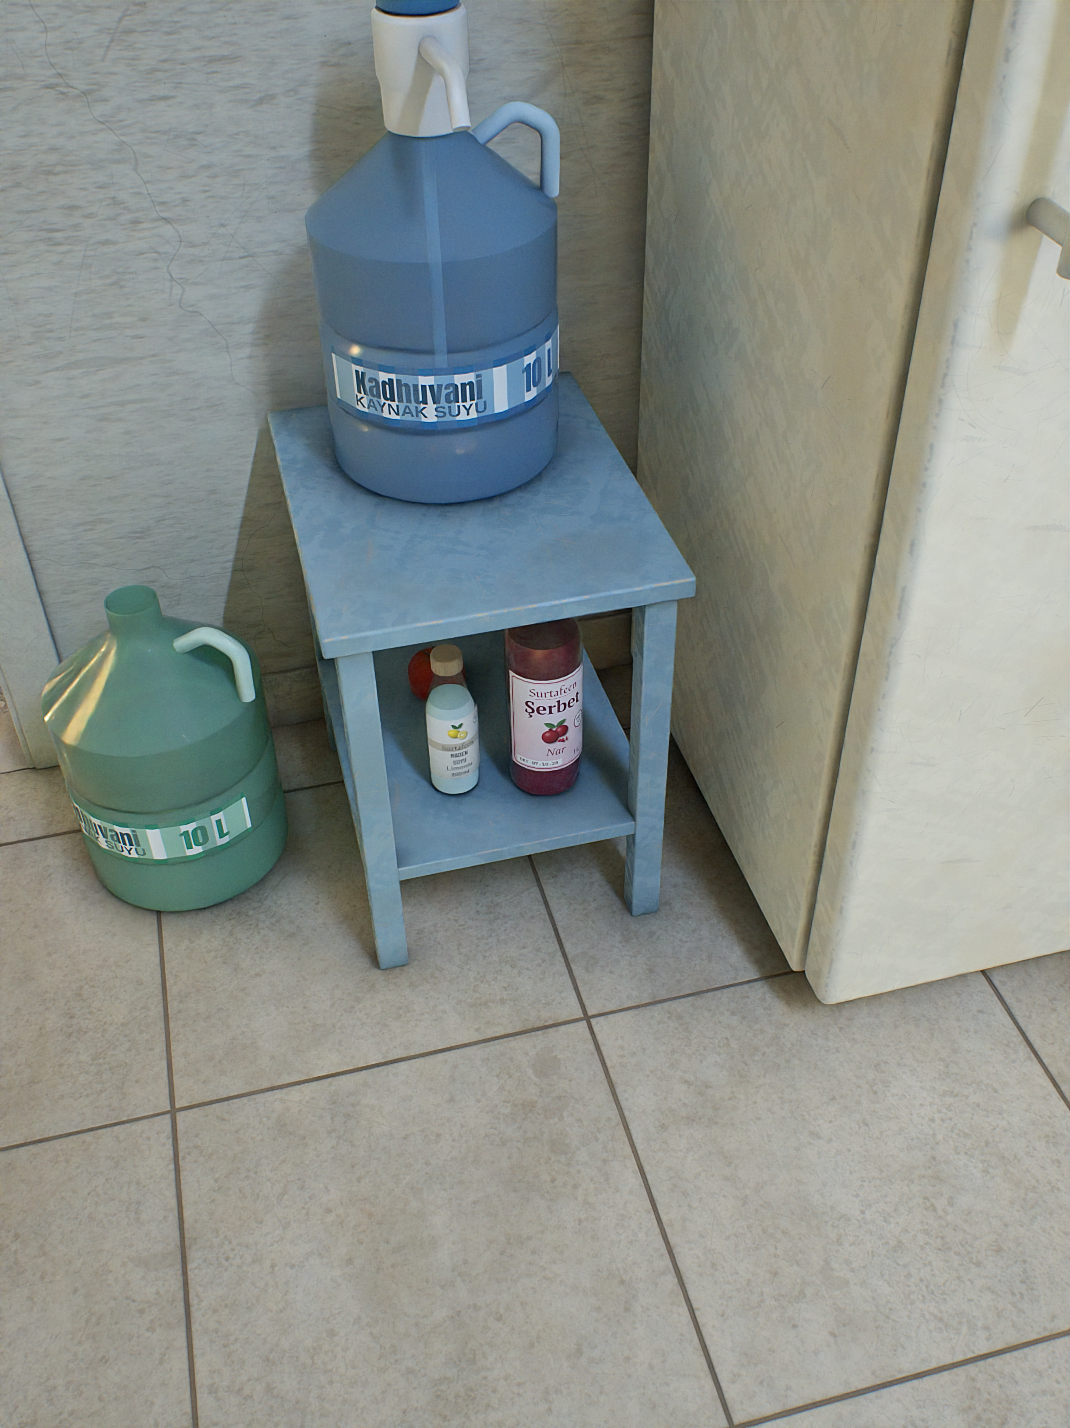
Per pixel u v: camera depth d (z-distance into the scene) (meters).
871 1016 1.435
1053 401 0.954
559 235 1.475
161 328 1.429
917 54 0.876
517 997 1.461
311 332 1.473
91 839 1.515
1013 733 1.169
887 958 1.335
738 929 1.525
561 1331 1.190
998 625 1.081
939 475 0.970
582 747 1.535
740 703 1.432
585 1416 1.136
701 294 1.330
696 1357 1.171
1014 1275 1.221
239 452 1.541
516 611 1.210
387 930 1.450
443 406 1.258
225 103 1.308
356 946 1.516
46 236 1.343
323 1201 1.286
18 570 1.555
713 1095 1.365
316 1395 1.152
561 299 1.522
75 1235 1.263
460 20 1.135
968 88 0.828
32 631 1.610
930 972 1.370
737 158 1.186
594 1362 1.169
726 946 1.508
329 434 1.445
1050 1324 1.188
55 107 1.273
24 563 1.552
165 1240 1.258
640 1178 1.299
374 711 1.257
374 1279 1.228
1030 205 0.852
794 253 1.108
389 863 1.387
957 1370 1.159
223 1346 1.185
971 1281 1.218
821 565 1.166
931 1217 1.264
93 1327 1.199
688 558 1.514
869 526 1.070
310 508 1.336
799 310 1.118
